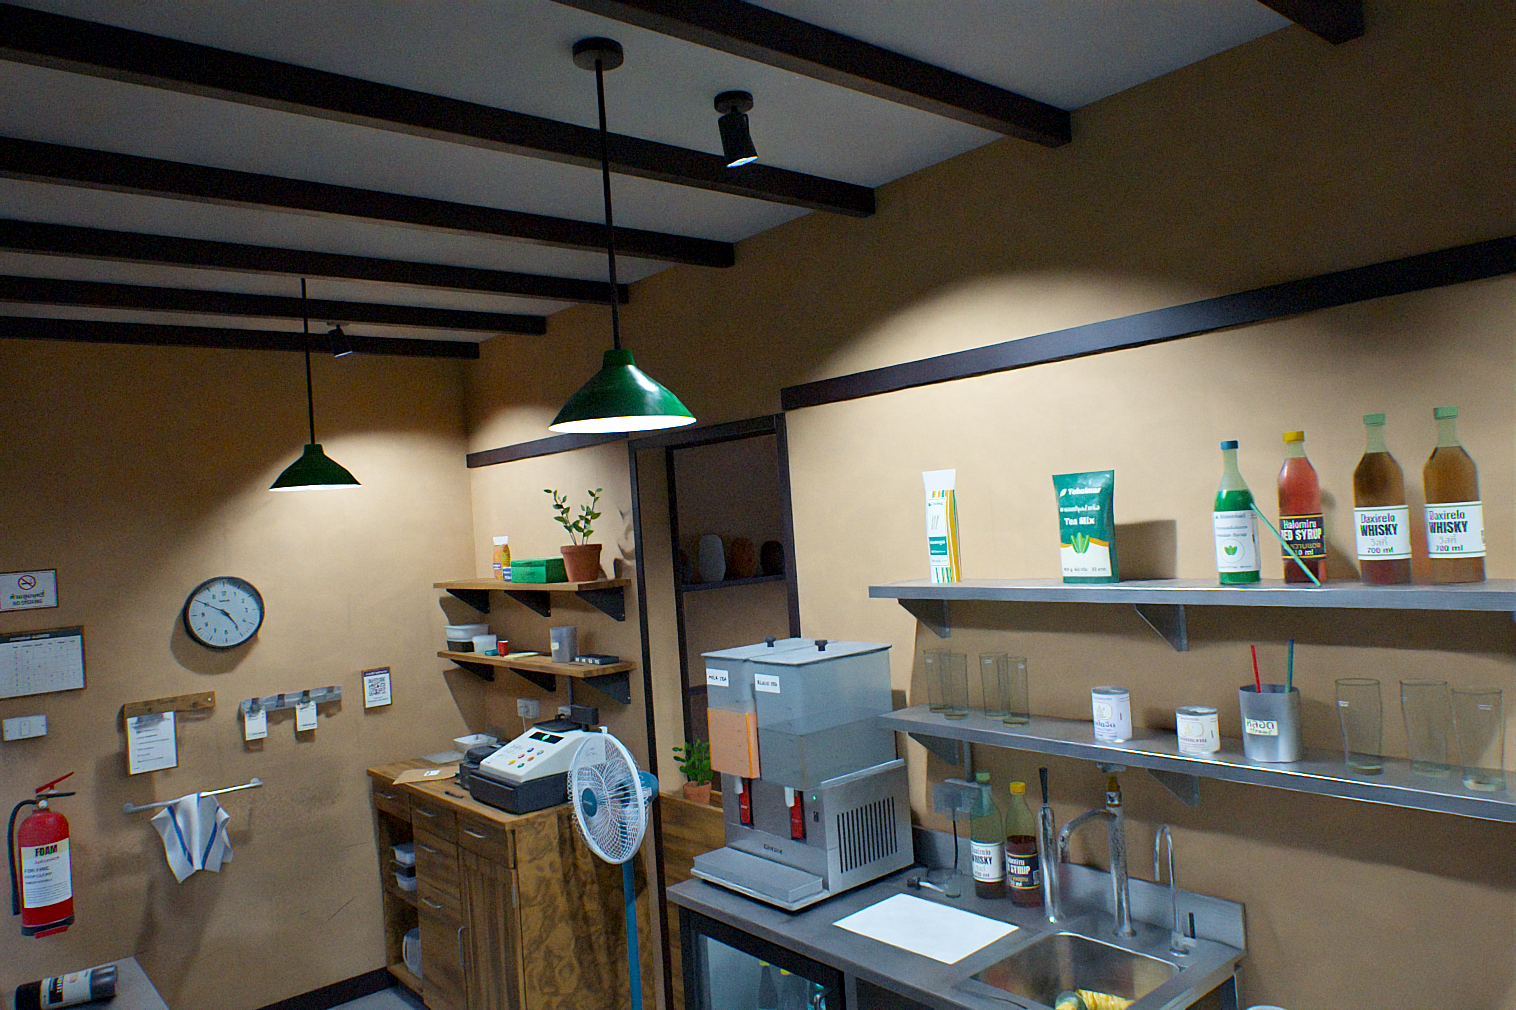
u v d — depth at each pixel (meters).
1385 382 1.871
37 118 1.997
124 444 3.886
